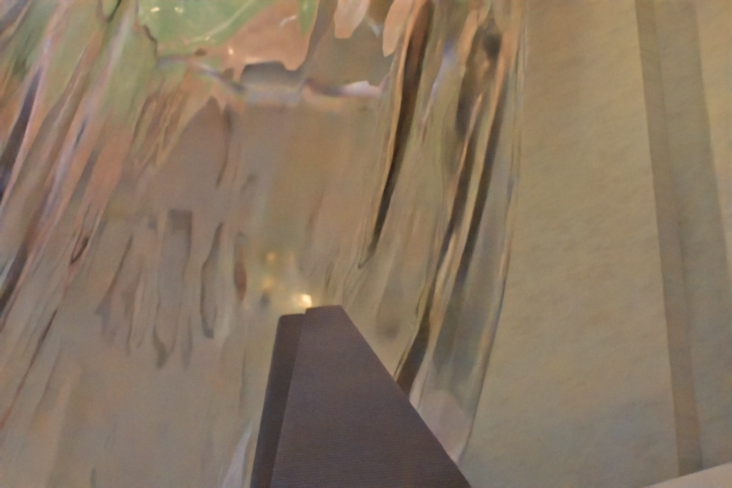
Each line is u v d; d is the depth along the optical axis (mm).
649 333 423
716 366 412
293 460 79
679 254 437
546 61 499
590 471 414
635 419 413
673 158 455
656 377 415
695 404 411
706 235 434
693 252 435
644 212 444
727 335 414
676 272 433
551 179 474
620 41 482
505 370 451
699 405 410
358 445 80
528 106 495
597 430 419
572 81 487
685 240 438
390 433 81
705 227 436
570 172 470
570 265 453
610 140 465
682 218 443
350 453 79
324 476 76
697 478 383
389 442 80
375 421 83
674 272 432
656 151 454
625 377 421
